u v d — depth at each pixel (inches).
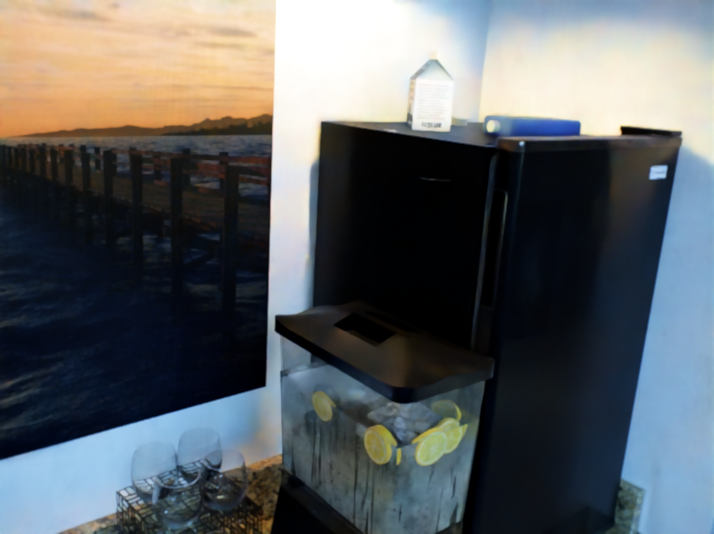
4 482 46.51
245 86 49.31
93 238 44.95
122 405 49.07
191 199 48.72
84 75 42.21
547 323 45.95
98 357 47.08
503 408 45.15
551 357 47.23
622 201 48.06
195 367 52.20
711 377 54.27
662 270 56.13
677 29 52.85
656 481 58.86
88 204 44.22
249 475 58.53
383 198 49.28
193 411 54.84
